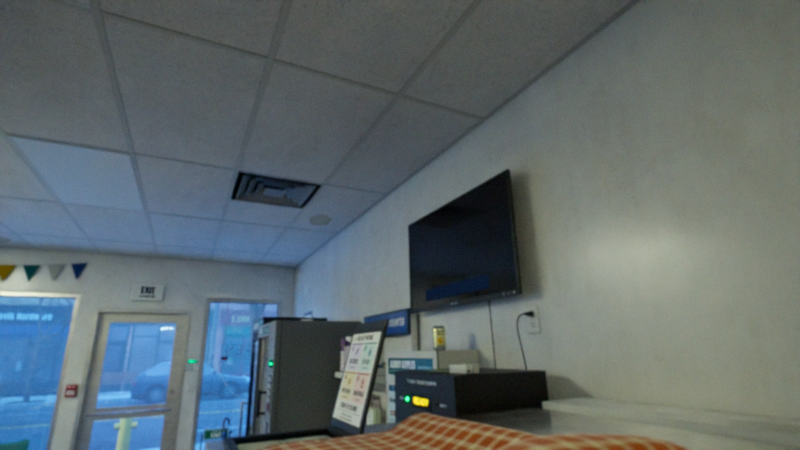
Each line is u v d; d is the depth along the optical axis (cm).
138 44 163.9
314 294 489.4
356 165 274.5
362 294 353.7
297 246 481.7
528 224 185.2
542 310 172.5
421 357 206.7
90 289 483.0
